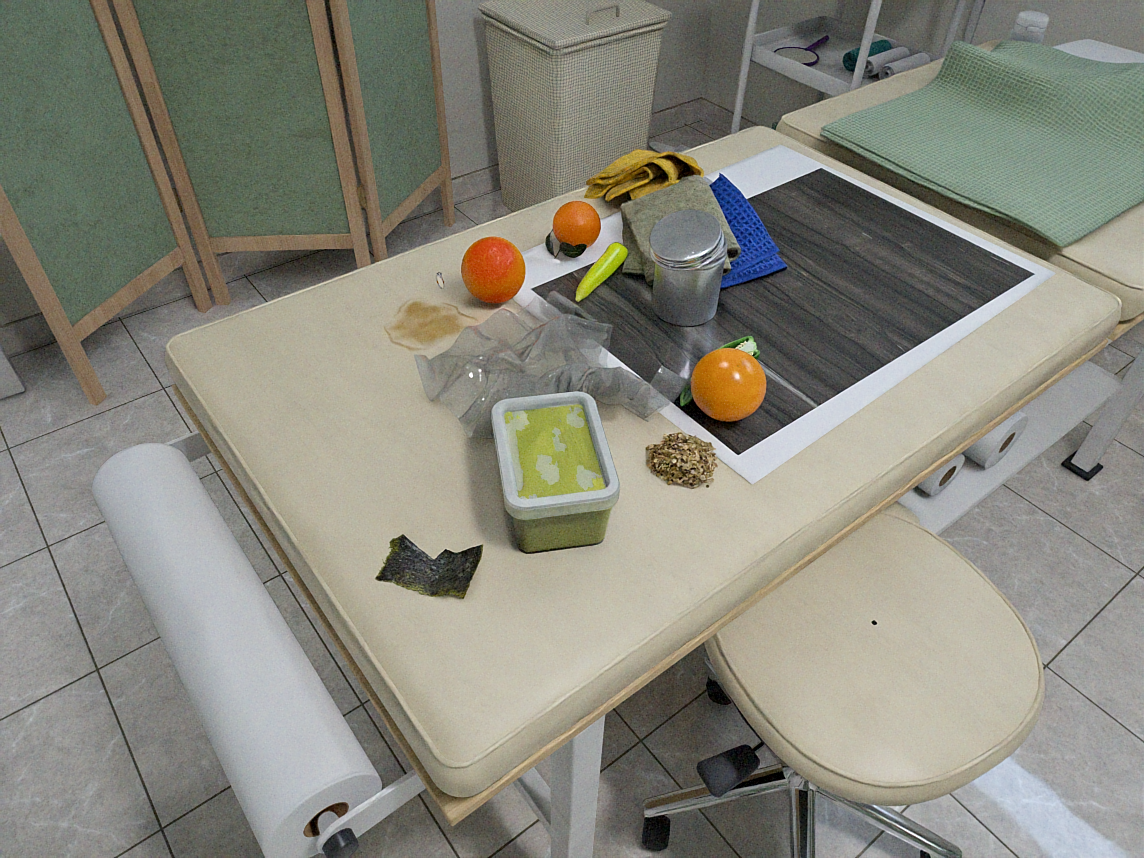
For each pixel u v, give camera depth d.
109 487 0.937
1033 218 1.203
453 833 1.258
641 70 2.256
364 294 1.074
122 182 1.830
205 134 1.889
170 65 1.780
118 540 0.910
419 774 0.707
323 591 0.763
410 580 0.757
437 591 0.748
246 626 0.803
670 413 0.921
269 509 0.831
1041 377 1.027
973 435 1.016
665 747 1.361
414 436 0.890
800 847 1.149
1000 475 1.471
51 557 1.607
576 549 0.786
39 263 1.680
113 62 1.727
